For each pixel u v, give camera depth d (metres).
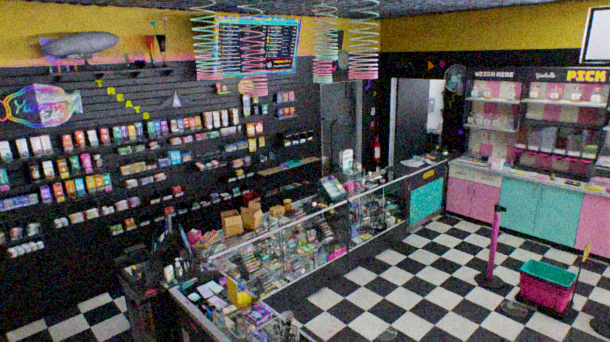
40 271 3.924
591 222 4.671
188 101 4.596
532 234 5.205
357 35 6.458
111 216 4.272
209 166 4.786
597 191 4.527
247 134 5.249
